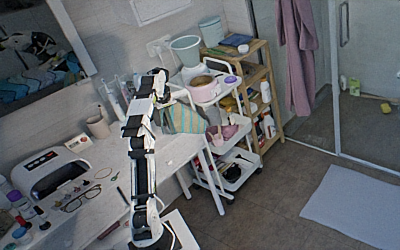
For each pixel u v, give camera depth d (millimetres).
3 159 1327
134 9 1492
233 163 2249
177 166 1614
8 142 1328
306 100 2101
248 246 1907
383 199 2159
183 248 1171
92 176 1361
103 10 1529
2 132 1304
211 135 1838
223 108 2278
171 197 2160
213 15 2119
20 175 1256
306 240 1933
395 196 2176
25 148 1384
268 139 2515
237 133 1950
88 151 1484
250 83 2091
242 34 2159
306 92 2197
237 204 2148
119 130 1602
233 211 2104
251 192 2226
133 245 1167
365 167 2400
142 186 1151
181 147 1606
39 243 1130
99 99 1606
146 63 1782
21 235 1092
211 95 1712
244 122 2110
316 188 2248
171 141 1532
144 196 1116
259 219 2053
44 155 1329
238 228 2003
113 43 1604
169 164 1531
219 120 2149
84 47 1467
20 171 1269
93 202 1266
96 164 1417
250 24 2162
